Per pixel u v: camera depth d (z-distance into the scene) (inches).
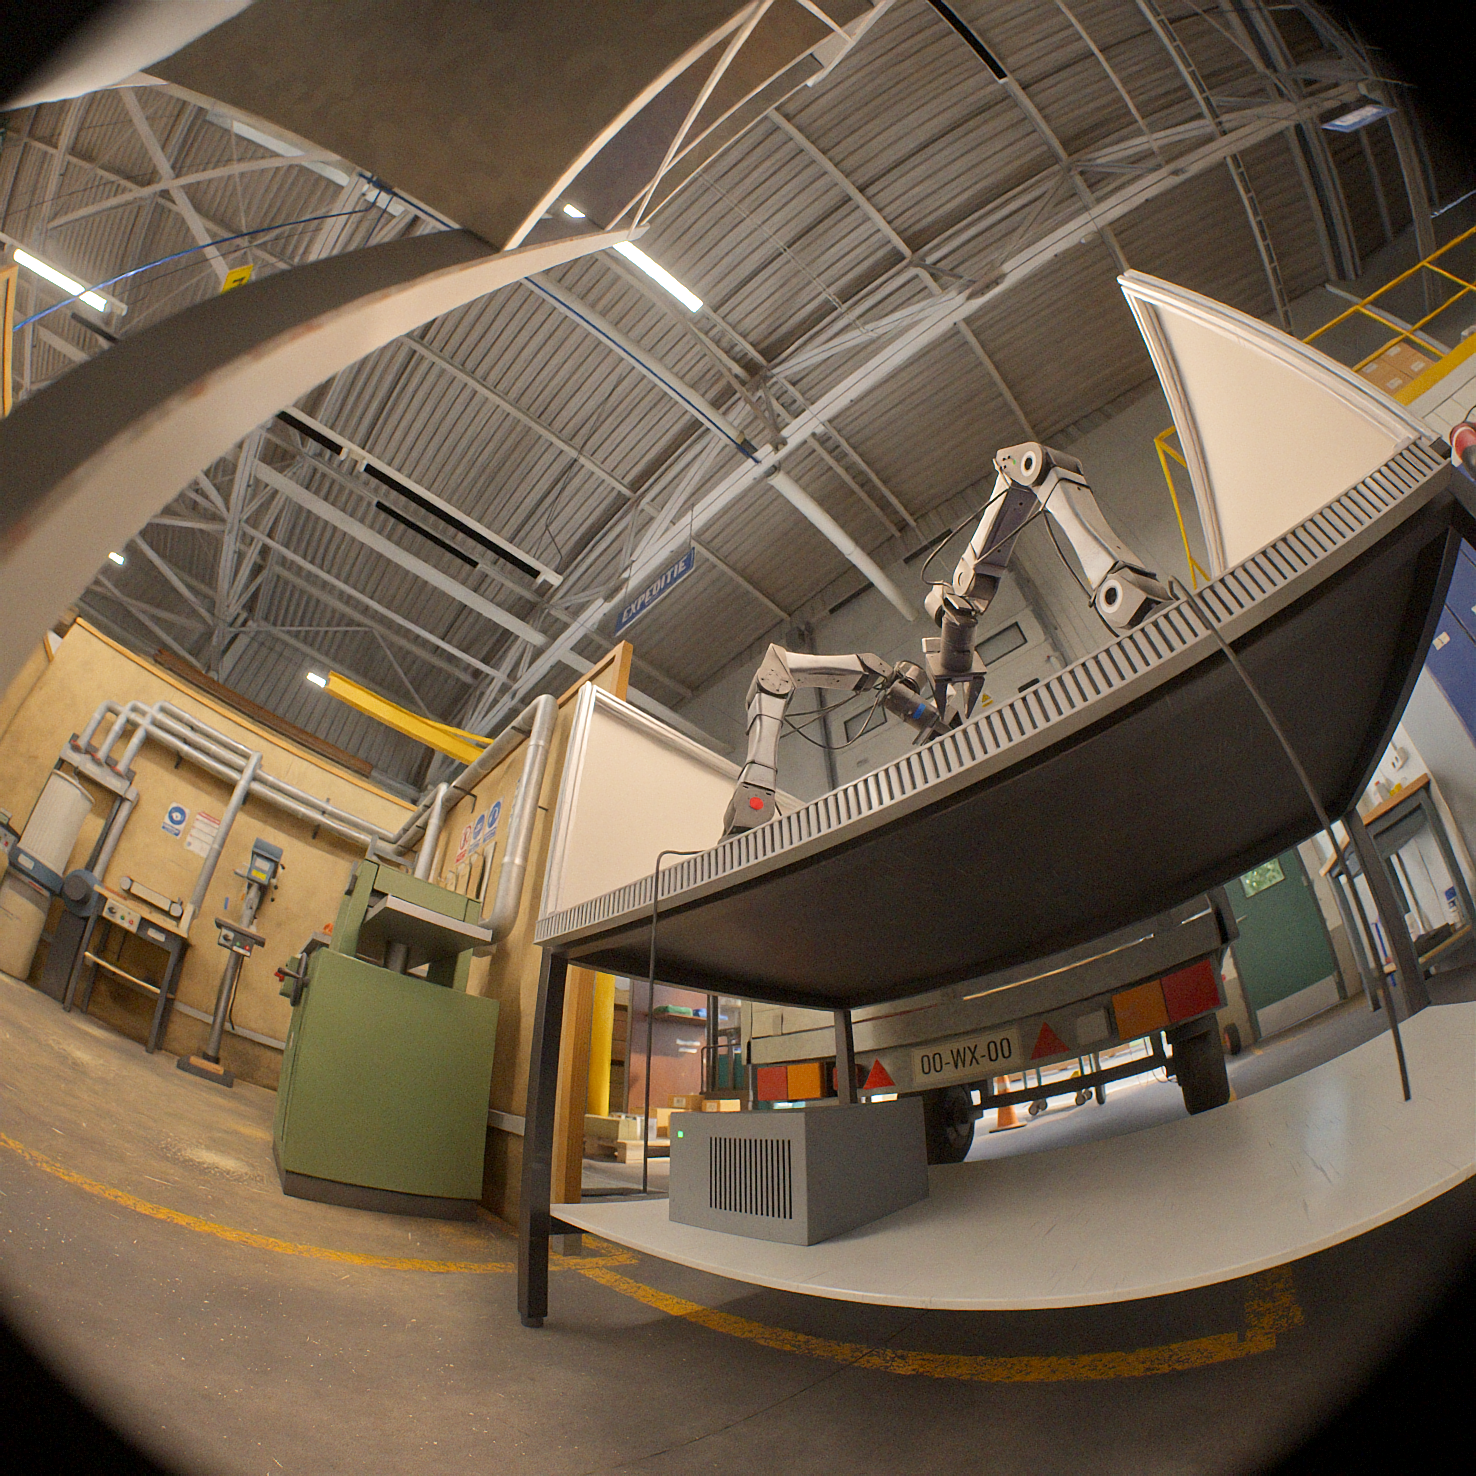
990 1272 11.67
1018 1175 26.22
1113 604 19.47
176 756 105.91
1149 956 38.22
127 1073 38.66
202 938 93.17
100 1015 61.76
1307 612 11.09
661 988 194.18
